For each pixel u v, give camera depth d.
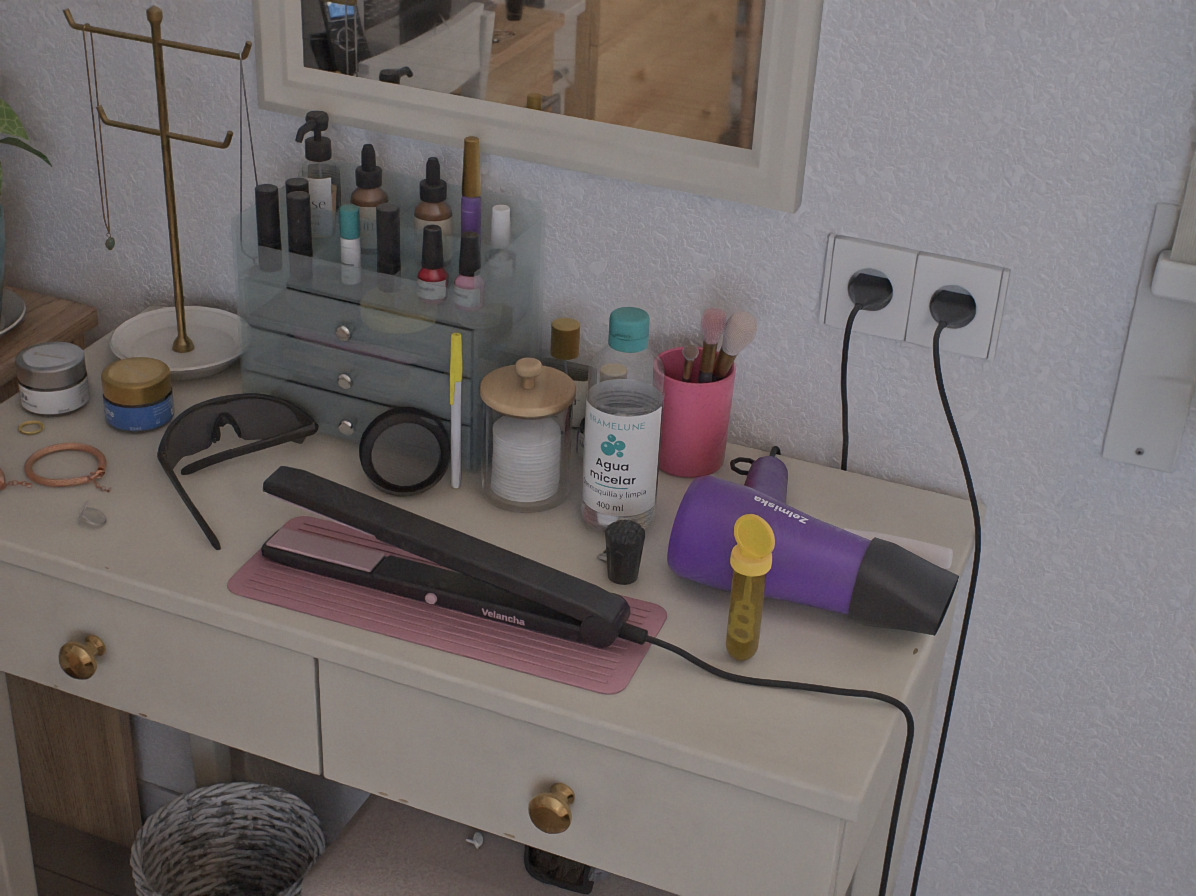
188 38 1.635
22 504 1.441
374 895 1.507
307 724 1.368
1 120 1.655
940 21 1.353
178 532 1.415
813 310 1.510
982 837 1.701
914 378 1.502
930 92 1.381
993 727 1.637
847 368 1.523
